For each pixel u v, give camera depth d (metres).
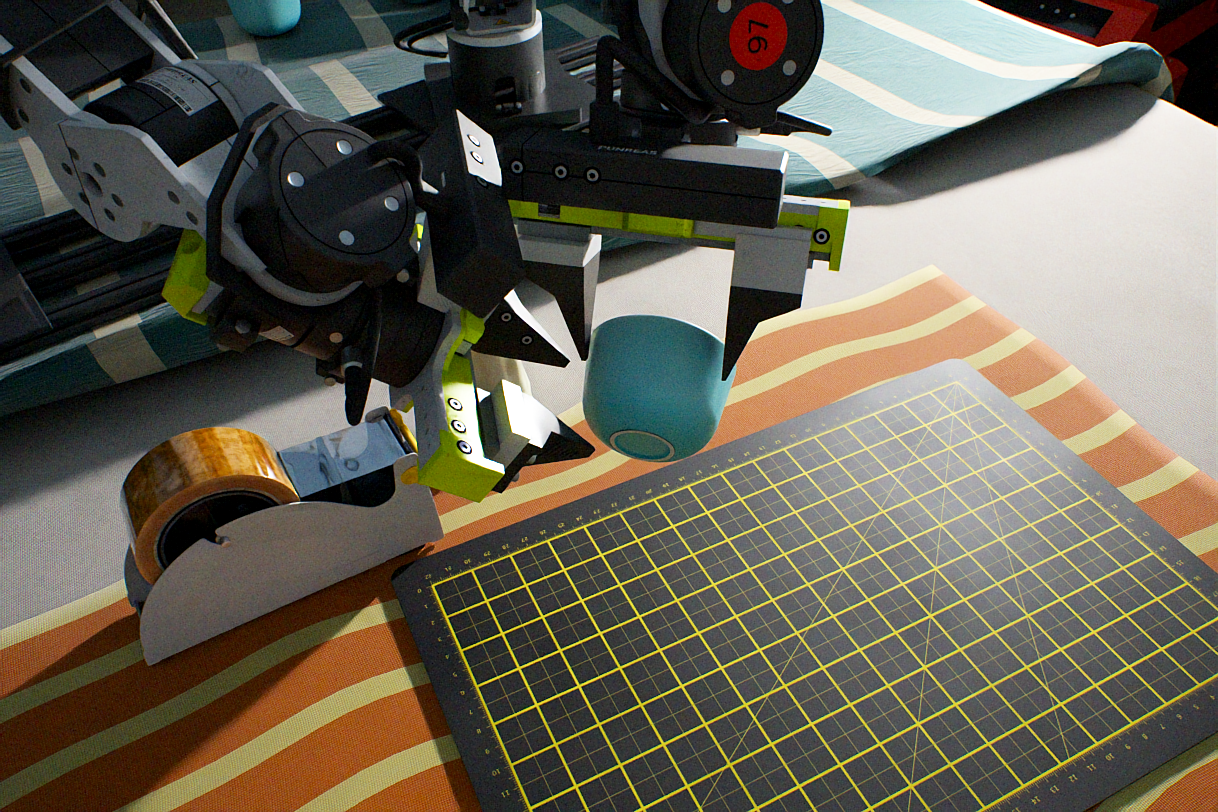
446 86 0.976
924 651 0.542
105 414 0.700
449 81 0.984
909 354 0.734
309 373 0.731
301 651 0.550
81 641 0.556
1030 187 0.913
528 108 0.938
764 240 0.481
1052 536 0.601
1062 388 0.703
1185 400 0.696
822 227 0.481
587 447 0.504
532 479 0.644
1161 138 0.979
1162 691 0.522
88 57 0.405
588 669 0.536
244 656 0.548
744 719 0.513
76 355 0.662
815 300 0.788
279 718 0.519
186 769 0.499
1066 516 0.612
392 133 0.999
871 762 0.495
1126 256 0.829
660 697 0.523
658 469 0.647
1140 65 1.035
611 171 0.413
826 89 1.060
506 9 0.932
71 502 0.638
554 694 0.525
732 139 0.475
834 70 1.096
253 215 0.372
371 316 0.412
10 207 0.902
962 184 0.919
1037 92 0.984
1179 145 0.968
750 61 0.398
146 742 0.510
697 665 0.537
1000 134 0.990
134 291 0.766
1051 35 1.156
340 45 1.169
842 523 0.610
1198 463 0.650
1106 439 0.664
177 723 0.518
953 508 0.618
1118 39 1.400
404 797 0.487
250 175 0.384
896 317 0.766
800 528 0.608
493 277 0.395
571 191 0.422
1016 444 0.659
